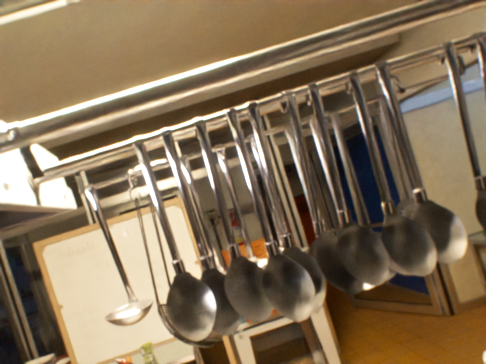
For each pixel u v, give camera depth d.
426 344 3.564
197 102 3.348
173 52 2.579
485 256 4.002
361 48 3.410
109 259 3.240
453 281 3.988
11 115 2.767
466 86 3.971
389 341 3.839
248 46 2.889
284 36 2.918
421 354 3.424
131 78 2.790
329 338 3.258
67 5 1.604
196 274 3.273
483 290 4.002
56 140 3.293
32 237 6.134
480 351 3.189
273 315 3.249
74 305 3.228
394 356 3.533
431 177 3.976
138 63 2.576
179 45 2.502
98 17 1.905
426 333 3.765
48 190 1.112
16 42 1.895
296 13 2.582
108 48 2.245
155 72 2.820
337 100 4.873
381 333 4.064
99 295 3.237
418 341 3.662
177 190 6.228
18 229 3.773
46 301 6.068
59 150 3.464
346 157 1.039
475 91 3.995
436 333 3.704
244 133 6.283
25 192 0.933
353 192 1.053
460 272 3.991
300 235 3.898
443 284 3.964
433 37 3.051
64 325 3.228
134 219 3.249
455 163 3.987
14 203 0.851
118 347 3.245
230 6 2.210
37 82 2.387
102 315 3.238
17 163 0.963
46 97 2.650
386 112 1.034
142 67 2.660
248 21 2.473
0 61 2.019
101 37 2.100
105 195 6.185
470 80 3.984
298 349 4.314
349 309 5.013
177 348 2.967
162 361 2.791
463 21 2.741
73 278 3.227
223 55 2.909
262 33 2.732
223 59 2.990
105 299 3.239
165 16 2.094
